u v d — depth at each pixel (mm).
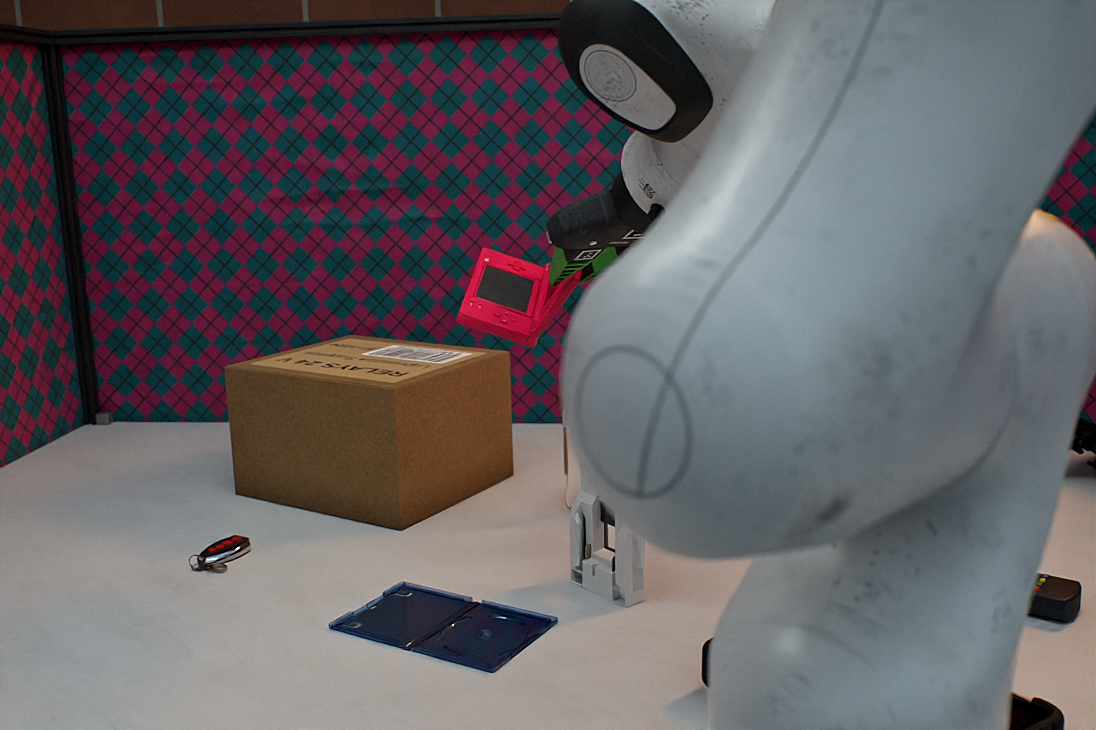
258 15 1623
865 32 306
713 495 295
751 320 288
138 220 1606
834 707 370
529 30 1493
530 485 1328
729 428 287
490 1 1586
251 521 1227
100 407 1673
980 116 298
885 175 300
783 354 285
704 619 956
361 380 1195
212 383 1647
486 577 1057
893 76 302
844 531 325
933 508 393
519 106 1516
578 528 1021
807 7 323
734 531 301
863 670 373
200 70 1551
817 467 291
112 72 1564
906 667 371
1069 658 871
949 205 299
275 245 1592
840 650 380
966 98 298
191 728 800
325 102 1542
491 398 1308
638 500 311
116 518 1248
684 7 665
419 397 1190
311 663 894
